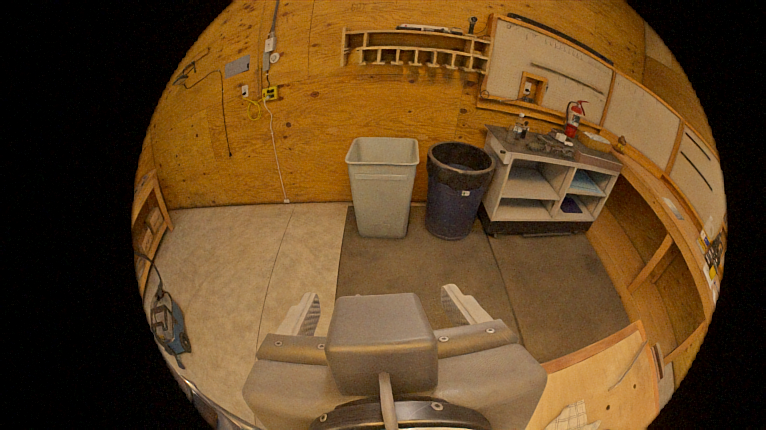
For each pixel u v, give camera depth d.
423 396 0.060
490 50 1.377
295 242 1.911
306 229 2.036
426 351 0.062
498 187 1.830
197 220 1.871
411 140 1.878
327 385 0.063
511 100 1.752
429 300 1.680
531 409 0.067
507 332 0.098
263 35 1.087
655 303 1.545
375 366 0.059
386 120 1.878
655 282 1.742
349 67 1.519
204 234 1.759
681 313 1.194
